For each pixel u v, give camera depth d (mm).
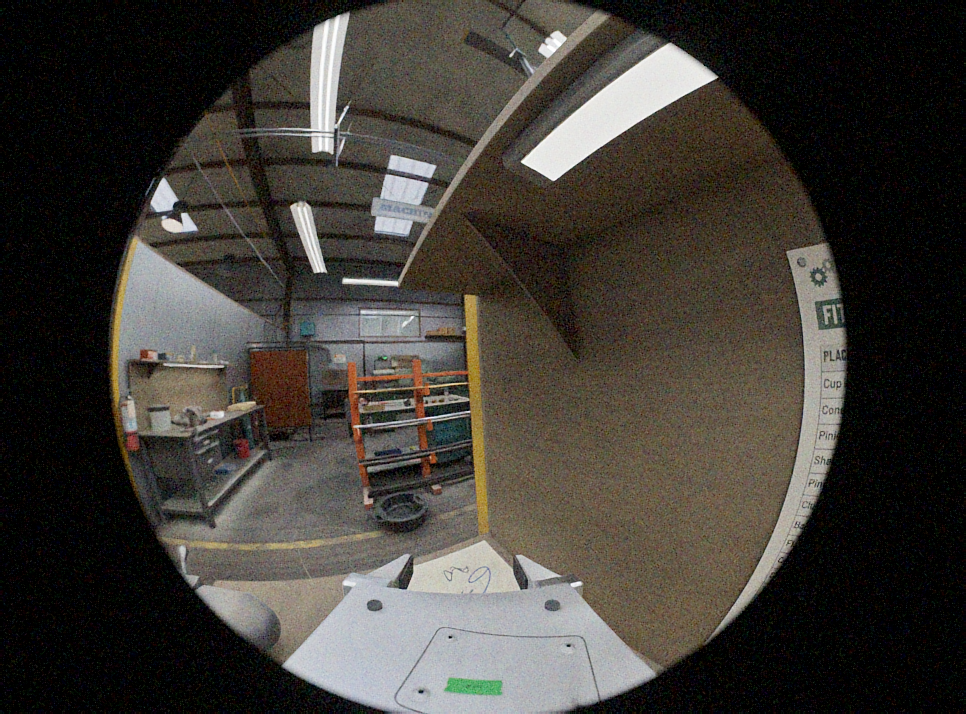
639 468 190
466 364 8165
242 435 2287
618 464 214
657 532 155
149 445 578
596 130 80
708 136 63
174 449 739
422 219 1887
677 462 155
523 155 111
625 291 208
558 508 289
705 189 110
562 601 52
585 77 54
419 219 1872
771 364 86
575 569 241
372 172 3324
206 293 1598
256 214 3129
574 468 271
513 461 392
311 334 5348
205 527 733
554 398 308
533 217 208
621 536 192
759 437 90
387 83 1685
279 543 962
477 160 131
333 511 1546
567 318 266
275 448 2800
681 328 158
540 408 333
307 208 2226
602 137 85
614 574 185
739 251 100
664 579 128
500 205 189
